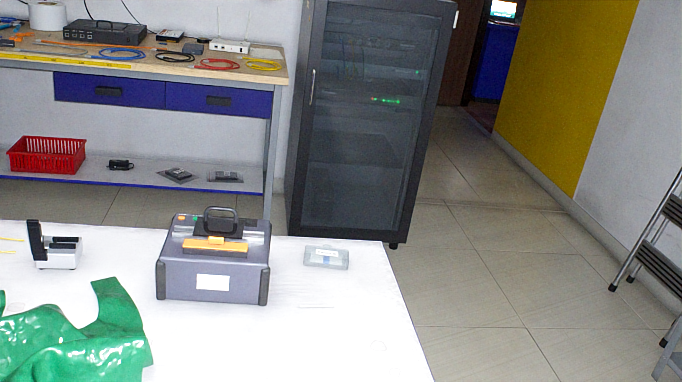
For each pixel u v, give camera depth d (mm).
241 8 2563
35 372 623
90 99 2092
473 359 1987
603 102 3051
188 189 2566
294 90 2694
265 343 814
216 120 2787
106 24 2329
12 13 2434
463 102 5290
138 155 2813
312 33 2091
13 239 954
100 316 810
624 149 2851
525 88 3951
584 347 2136
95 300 845
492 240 2856
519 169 3907
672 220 2290
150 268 943
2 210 2444
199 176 2691
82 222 2453
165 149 2819
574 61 3357
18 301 815
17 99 2606
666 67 2582
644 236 2424
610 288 2541
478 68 5437
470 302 2315
